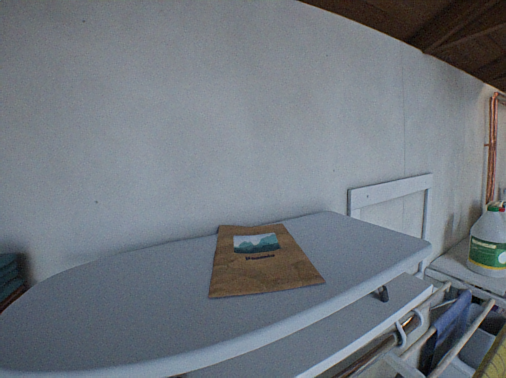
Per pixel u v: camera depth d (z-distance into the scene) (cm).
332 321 29.7
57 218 34.6
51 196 34.0
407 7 66.1
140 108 39.5
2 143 30.1
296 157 54.8
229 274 28.7
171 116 42.1
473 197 113.8
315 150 57.2
